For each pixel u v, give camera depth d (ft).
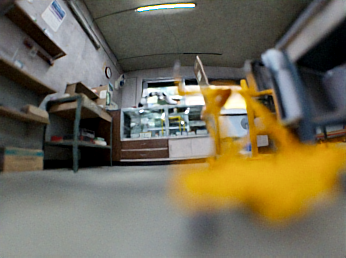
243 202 1.002
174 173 3.373
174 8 6.337
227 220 0.751
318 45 1.124
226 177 0.725
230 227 0.655
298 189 0.495
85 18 5.228
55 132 4.264
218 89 2.077
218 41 9.268
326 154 0.641
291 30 1.412
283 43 1.717
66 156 4.844
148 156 6.233
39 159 2.807
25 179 1.512
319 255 0.214
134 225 0.773
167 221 0.842
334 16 0.678
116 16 6.400
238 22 7.039
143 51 10.333
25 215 0.541
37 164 2.702
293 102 1.968
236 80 13.104
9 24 1.598
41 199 0.913
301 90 1.637
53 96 4.100
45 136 3.698
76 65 5.430
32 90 2.974
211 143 6.304
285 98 2.151
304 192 0.484
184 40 9.324
